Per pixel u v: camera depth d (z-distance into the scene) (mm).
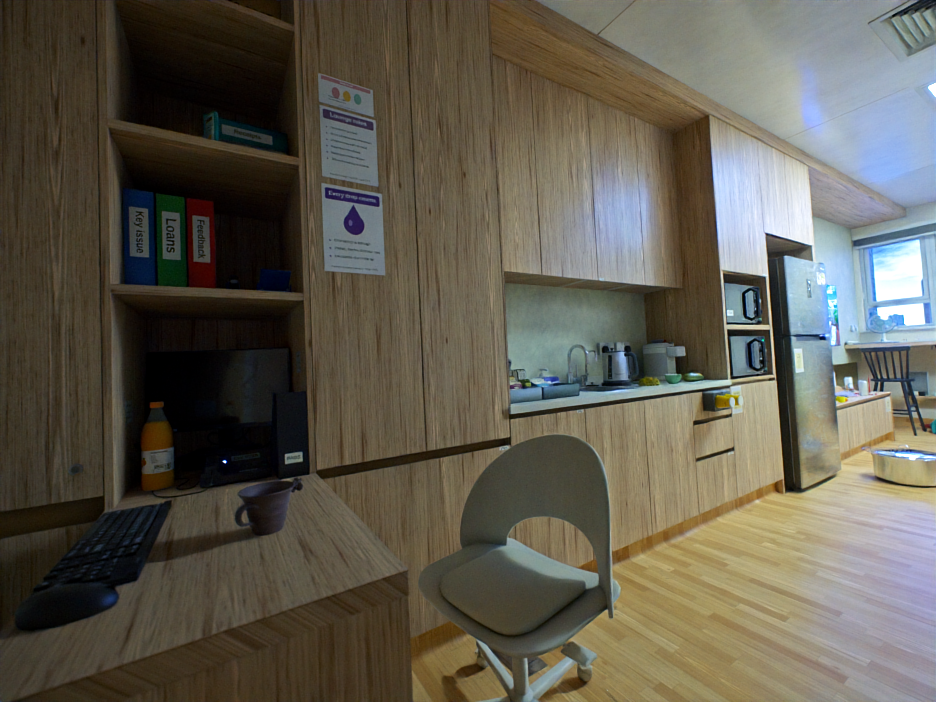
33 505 958
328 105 1378
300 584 615
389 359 1440
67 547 984
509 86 2140
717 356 2699
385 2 1512
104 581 632
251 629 529
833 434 3274
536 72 2238
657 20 2057
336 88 1395
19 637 520
